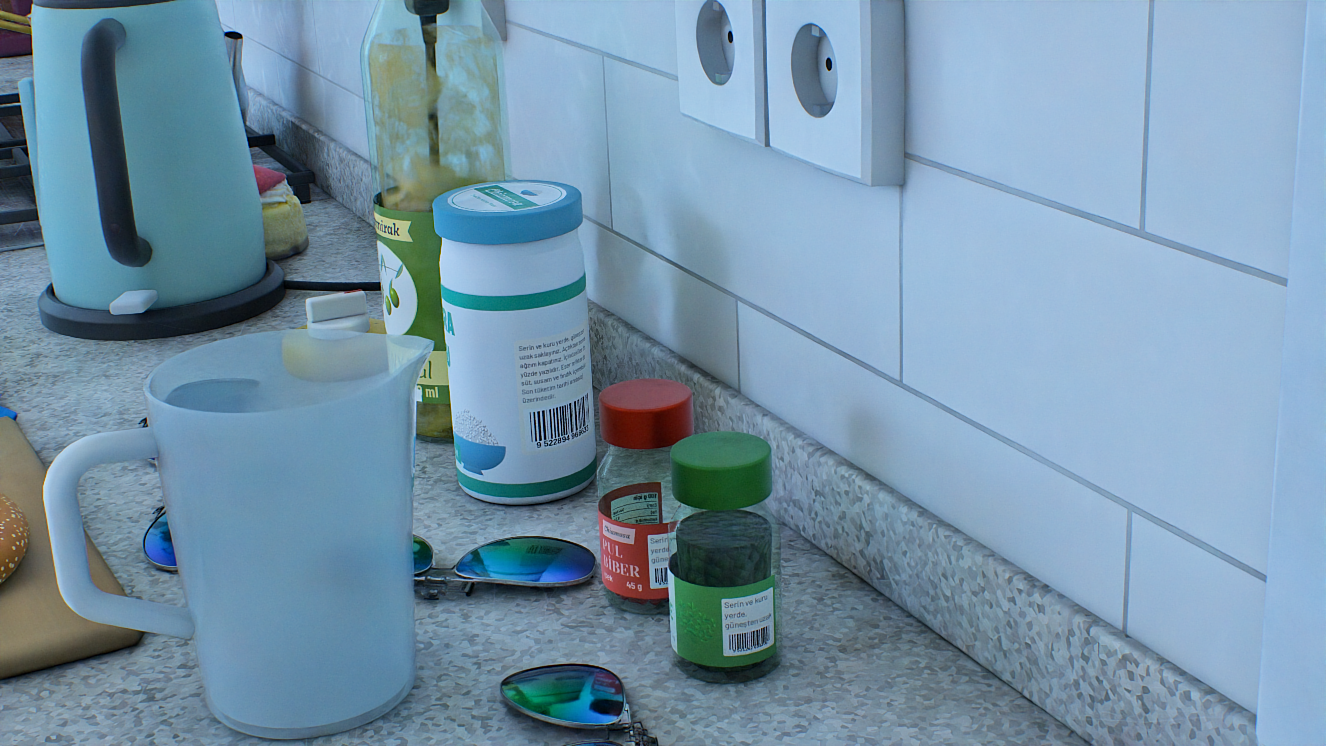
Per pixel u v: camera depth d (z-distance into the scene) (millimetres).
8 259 1440
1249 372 594
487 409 924
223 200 1245
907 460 799
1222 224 593
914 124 746
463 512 938
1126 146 629
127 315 1230
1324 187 541
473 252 901
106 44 1144
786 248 865
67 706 768
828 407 855
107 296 1235
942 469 775
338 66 1509
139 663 801
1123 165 632
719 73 862
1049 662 716
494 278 900
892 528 808
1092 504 684
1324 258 546
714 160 916
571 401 933
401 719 745
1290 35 552
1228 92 580
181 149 1218
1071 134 655
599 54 1022
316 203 1564
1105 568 684
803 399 877
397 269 998
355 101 1482
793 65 795
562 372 924
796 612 817
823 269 836
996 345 722
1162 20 601
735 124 849
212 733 742
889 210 776
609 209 1049
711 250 938
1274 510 585
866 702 741
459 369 928
